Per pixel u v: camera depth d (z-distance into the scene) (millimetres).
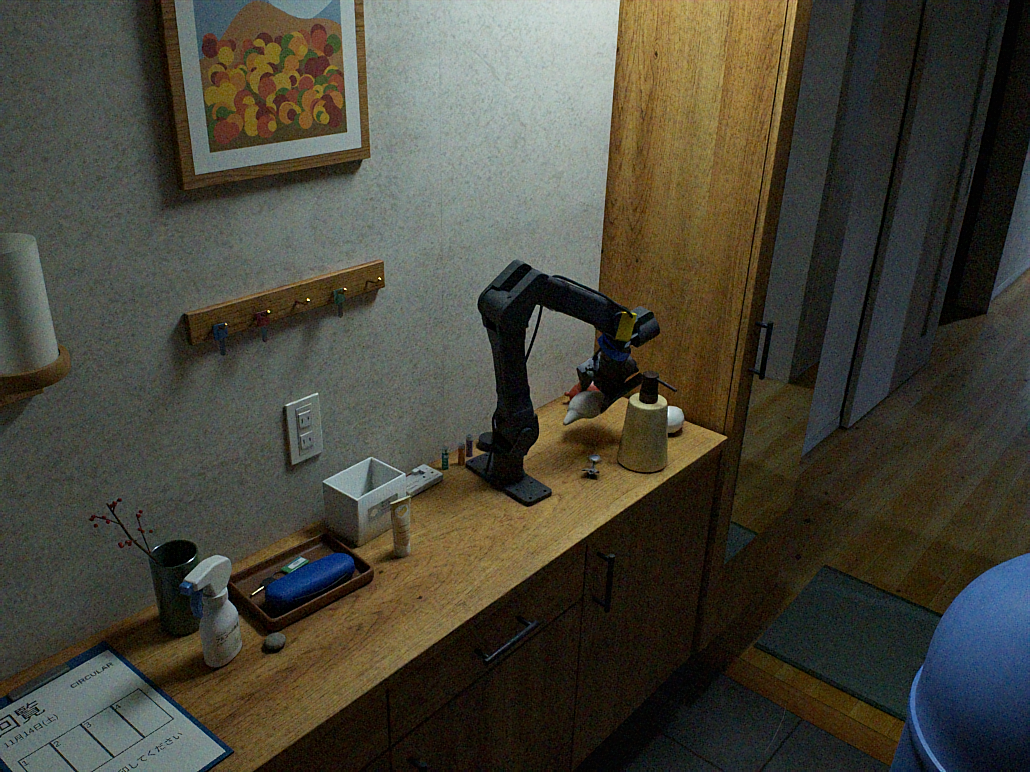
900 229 3554
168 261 1296
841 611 2786
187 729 1226
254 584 1503
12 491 1226
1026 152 4773
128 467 1352
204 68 1228
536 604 1629
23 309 1045
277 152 1356
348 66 1403
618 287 2113
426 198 1637
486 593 1504
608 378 1882
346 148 1449
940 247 4058
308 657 1362
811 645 2646
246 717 1254
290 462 1584
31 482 1243
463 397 1897
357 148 1466
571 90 1850
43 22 1069
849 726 2374
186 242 1308
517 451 1752
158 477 1396
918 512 3302
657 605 2048
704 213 1900
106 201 1201
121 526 1255
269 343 1474
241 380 1456
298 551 1577
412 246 1648
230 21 1235
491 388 1961
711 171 1859
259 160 1337
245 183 1350
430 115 1583
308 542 1587
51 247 1165
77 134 1144
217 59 1238
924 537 3160
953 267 5347
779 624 2725
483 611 1474
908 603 2827
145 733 1217
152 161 1232
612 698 2018
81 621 1372
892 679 2526
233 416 1466
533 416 1749
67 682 1295
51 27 1078
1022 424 3948
